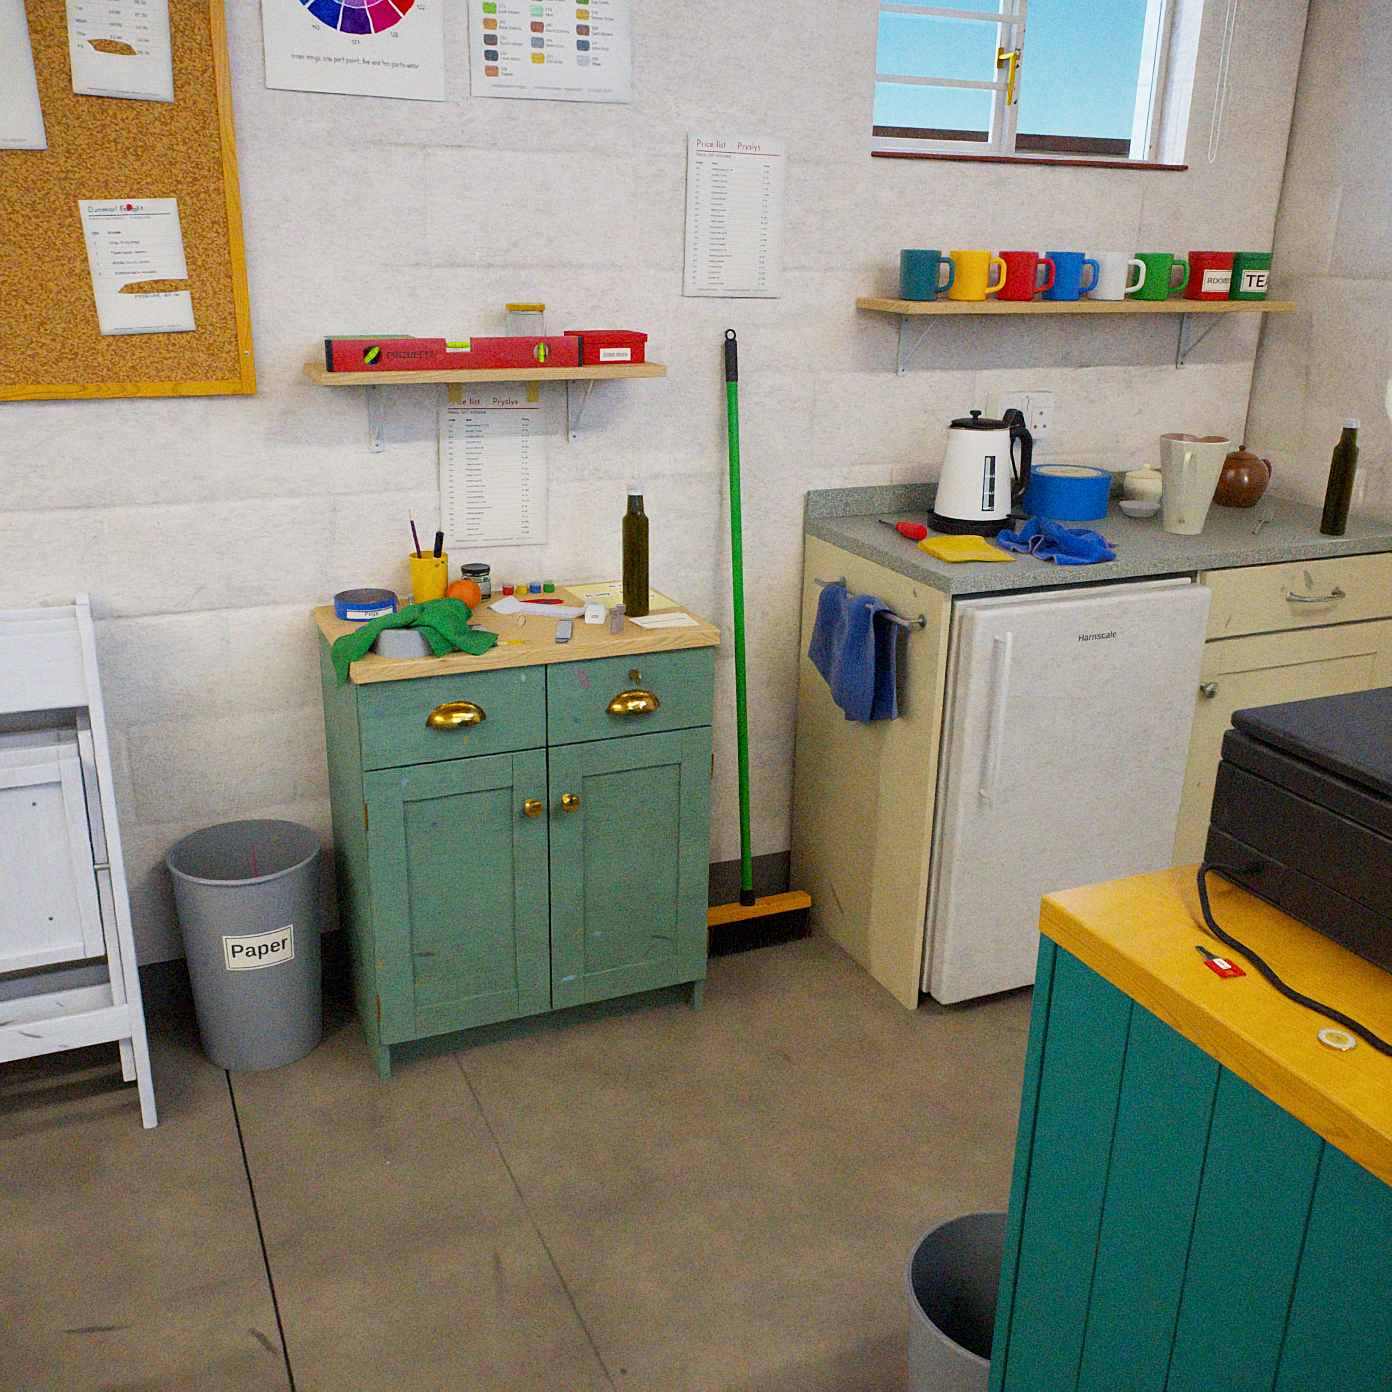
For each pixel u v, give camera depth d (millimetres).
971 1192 2266
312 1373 1883
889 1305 2025
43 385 2269
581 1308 2006
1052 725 2609
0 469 2300
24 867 2275
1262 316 3308
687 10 2521
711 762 2574
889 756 2739
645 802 2553
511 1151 2339
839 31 2650
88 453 2346
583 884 2554
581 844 2516
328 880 2767
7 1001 2349
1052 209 2963
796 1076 2562
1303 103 3121
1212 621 2765
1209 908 1147
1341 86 3030
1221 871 1229
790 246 2747
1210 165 3094
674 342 2713
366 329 2466
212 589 2498
